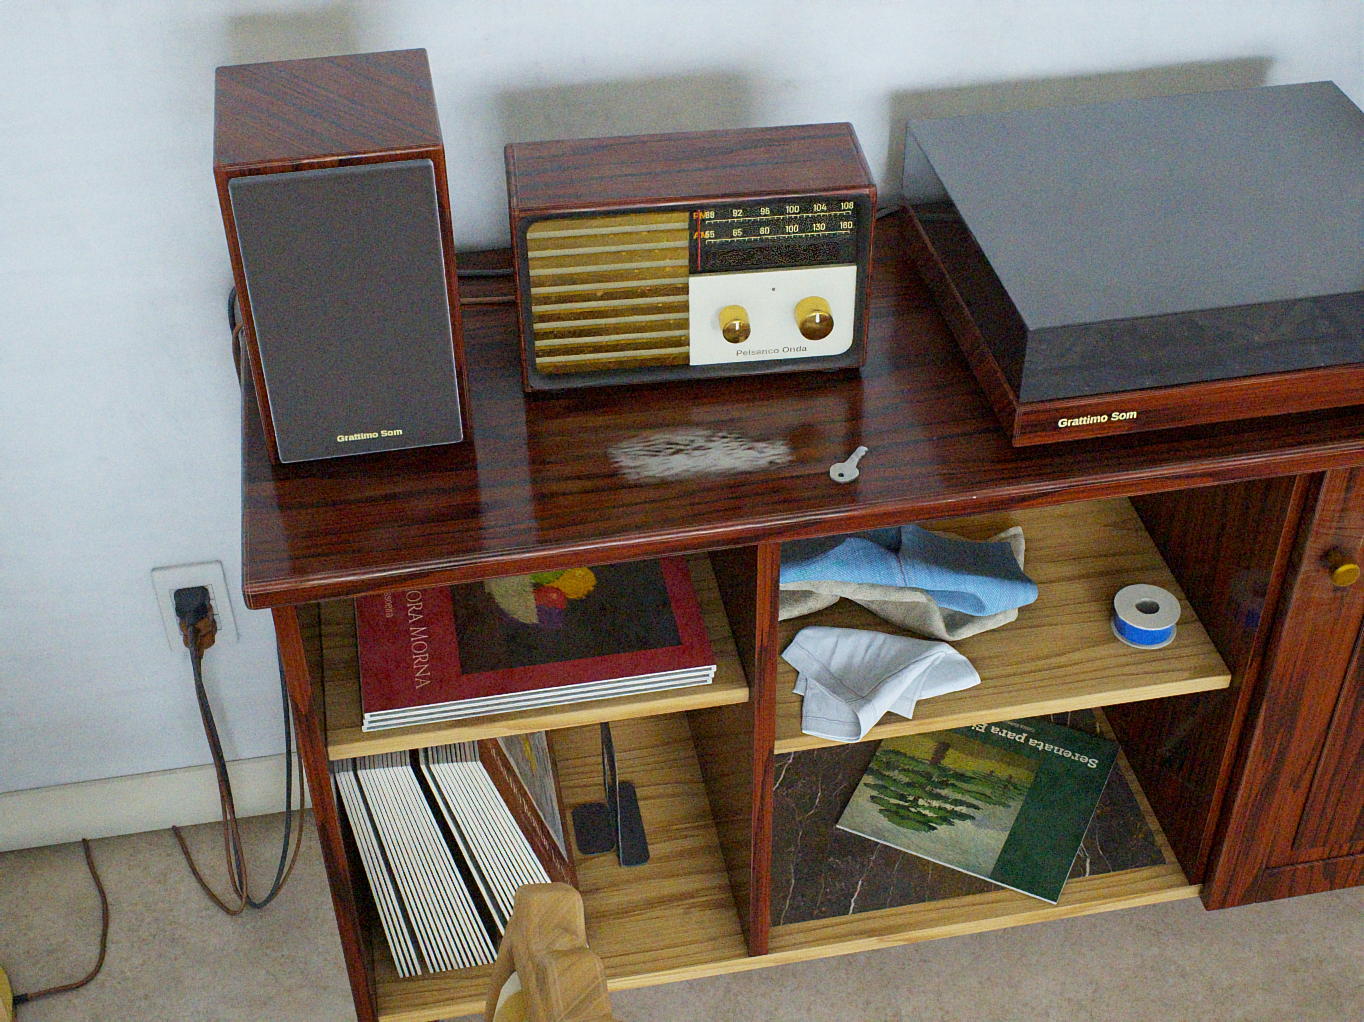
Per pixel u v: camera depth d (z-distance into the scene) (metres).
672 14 1.680
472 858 1.795
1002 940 2.075
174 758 2.154
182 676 2.076
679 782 2.076
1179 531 1.866
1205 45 1.804
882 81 1.763
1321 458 1.534
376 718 1.622
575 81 1.704
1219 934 2.078
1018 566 1.875
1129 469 1.510
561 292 1.531
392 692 1.636
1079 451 1.528
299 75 1.453
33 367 1.788
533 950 1.104
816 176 1.503
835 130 1.563
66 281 1.736
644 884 1.965
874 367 1.623
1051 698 1.760
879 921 1.925
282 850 2.092
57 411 1.825
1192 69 1.819
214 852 2.183
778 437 1.547
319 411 1.481
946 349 1.643
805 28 1.713
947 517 1.498
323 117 1.399
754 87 1.742
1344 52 1.839
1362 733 1.804
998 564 1.878
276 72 1.458
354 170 1.356
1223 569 1.772
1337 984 2.025
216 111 1.409
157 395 1.835
